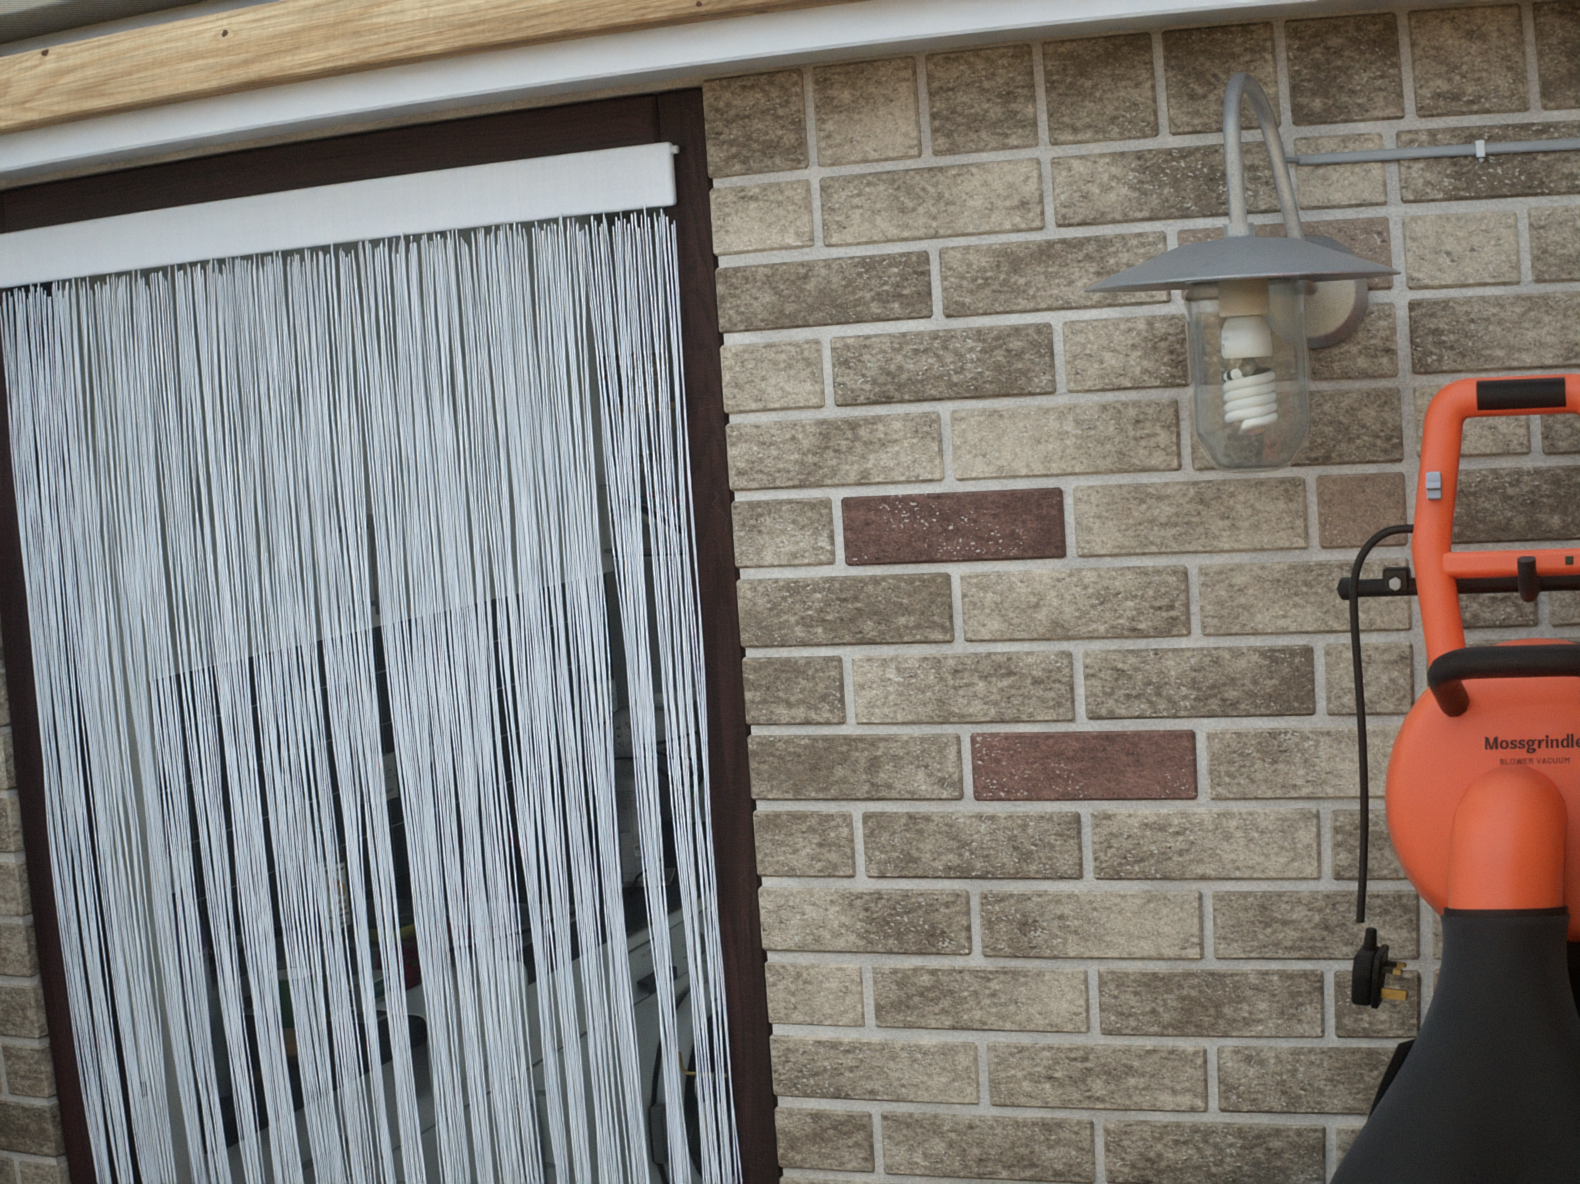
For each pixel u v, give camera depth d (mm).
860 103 2285
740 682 2415
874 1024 2391
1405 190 2103
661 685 5687
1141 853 2264
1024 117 2227
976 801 2326
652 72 2198
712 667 2425
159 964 3046
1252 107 2146
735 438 2372
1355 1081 2210
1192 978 2260
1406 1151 1702
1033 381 2253
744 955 2448
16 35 2394
